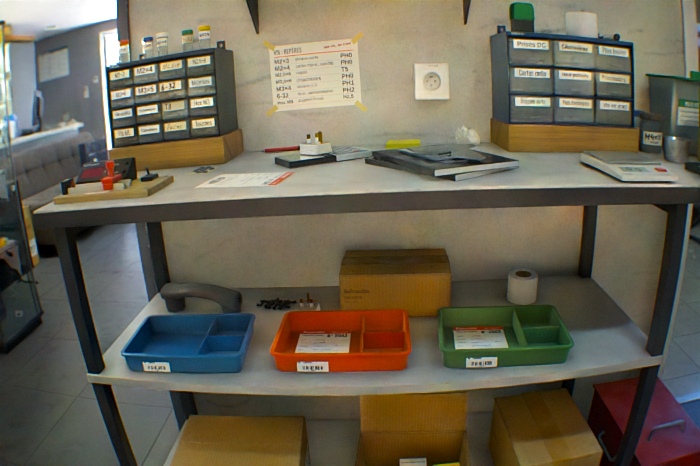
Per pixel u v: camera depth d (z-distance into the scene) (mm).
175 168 1027
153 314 1125
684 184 678
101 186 780
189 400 1344
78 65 5955
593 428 1161
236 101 1150
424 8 1067
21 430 1438
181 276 1286
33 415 1536
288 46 1106
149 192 768
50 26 5253
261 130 1168
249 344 966
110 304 2534
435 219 1209
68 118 6155
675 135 982
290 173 858
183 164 1028
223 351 952
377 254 1150
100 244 3620
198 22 1097
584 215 1154
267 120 1160
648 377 813
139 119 1164
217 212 725
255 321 1081
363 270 1062
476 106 1126
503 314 983
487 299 1117
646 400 829
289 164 905
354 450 1233
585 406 1352
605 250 1209
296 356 859
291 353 863
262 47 1111
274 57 1114
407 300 1049
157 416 1607
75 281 810
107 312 2435
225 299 1095
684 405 1380
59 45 5872
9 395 1639
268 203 718
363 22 1084
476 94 1118
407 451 1135
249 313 1023
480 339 939
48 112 6159
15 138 3912
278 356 862
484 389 1342
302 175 841
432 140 1155
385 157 883
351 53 1105
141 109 1011
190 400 1344
